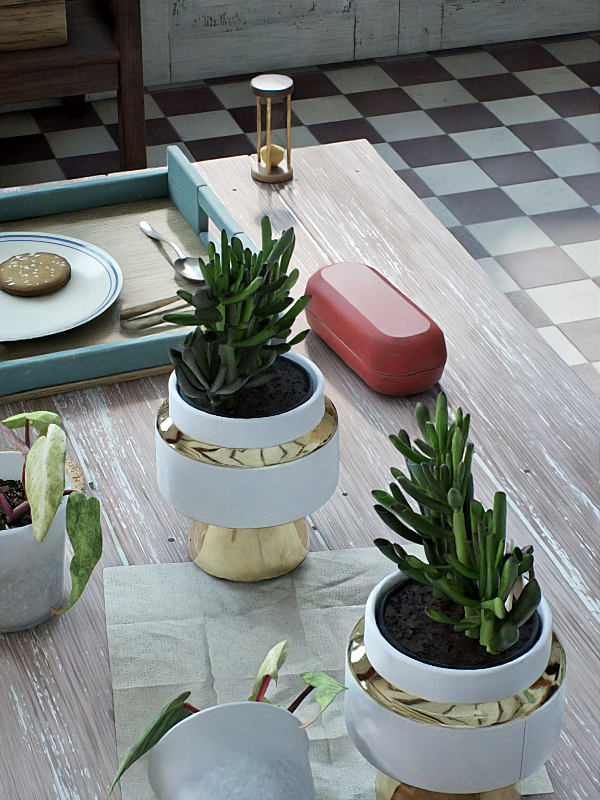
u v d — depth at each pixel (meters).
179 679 1.200
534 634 1.029
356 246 1.717
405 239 1.730
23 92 2.491
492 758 1.018
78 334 1.560
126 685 1.195
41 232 1.677
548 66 3.148
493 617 0.997
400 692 1.017
